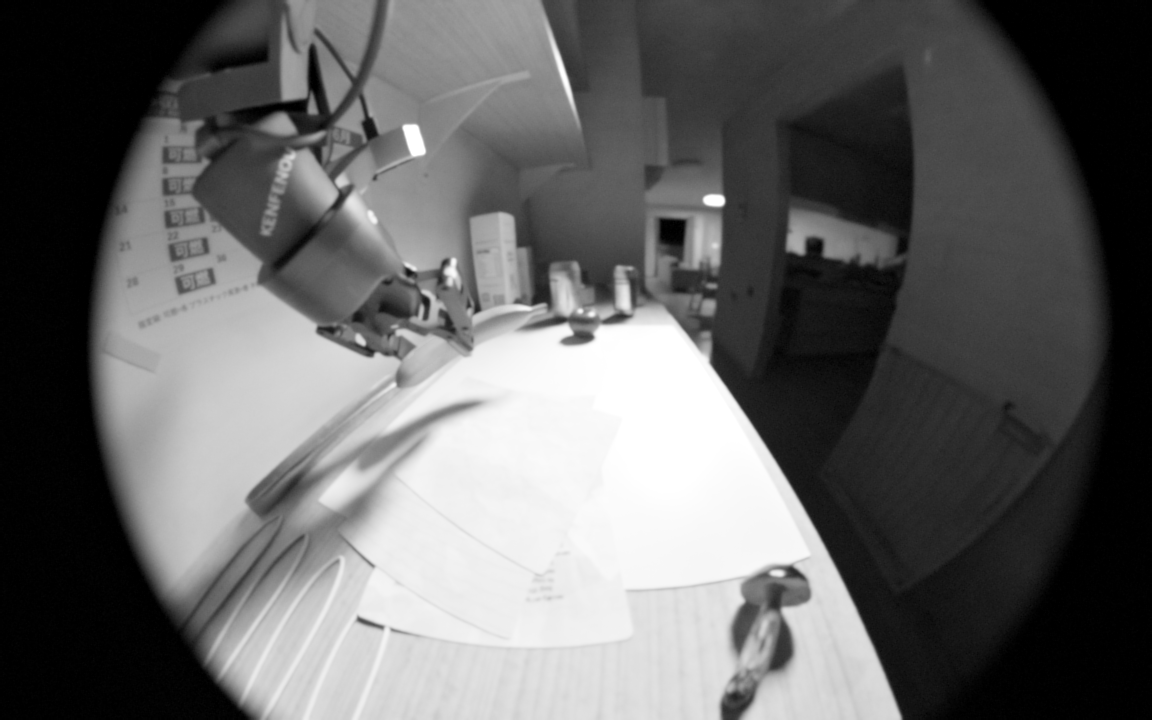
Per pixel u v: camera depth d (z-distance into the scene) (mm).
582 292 608
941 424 371
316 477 120
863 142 1228
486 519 124
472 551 103
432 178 340
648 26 710
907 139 829
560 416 224
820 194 1617
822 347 1972
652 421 216
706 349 2451
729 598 78
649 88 1343
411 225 314
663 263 5938
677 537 115
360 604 54
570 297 497
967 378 293
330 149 79
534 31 163
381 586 68
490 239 439
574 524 126
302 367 154
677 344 380
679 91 1343
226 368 72
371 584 67
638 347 374
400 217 287
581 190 857
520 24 148
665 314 544
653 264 7675
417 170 299
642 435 200
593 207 882
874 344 1915
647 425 211
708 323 3255
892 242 2001
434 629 59
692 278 5237
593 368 315
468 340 202
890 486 530
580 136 514
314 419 162
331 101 113
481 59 196
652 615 76
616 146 780
